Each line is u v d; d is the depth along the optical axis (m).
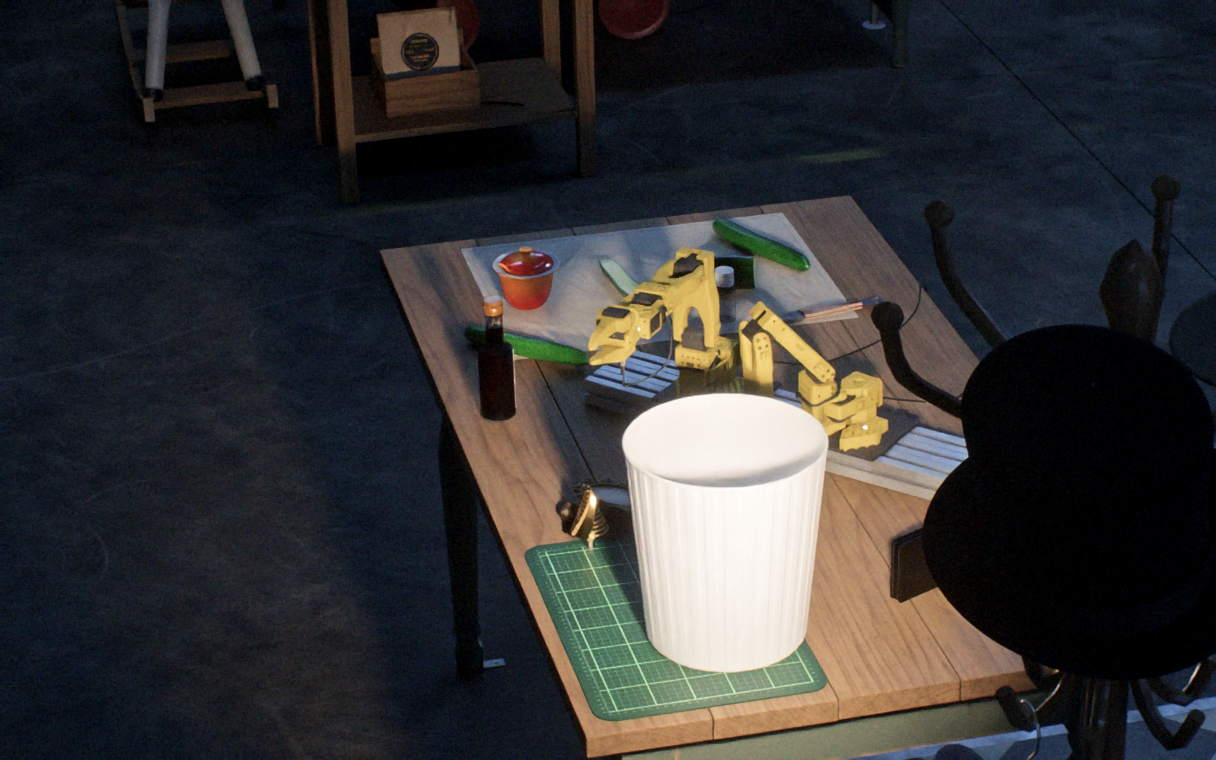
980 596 2.491
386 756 5.139
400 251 5.108
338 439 6.152
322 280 6.821
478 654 5.355
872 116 7.601
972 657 3.951
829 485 4.366
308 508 5.903
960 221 7.028
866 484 4.366
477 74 7.238
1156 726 2.748
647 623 3.980
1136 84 7.762
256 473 6.032
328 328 6.604
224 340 6.563
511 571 4.204
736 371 4.530
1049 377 2.429
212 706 5.286
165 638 5.488
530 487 4.381
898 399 4.491
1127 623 2.425
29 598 5.620
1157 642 2.434
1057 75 7.825
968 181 7.231
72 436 6.186
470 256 5.082
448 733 5.198
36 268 6.915
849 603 4.078
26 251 7.000
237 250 6.975
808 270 5.004
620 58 7.991
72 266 6.920
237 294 6.767
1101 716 2.741
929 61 7.928
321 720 5.241
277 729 5.218
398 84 7.203
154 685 5.348
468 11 7.975
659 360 4.638
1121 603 2.413
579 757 5.126
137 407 6.294
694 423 4.013
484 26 8.227
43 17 8.391
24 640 5.488
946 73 7.850
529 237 5.146
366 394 6.324
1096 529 2.347
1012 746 5.122
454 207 7.161
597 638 4.010
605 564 4.179
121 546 5.786
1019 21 8.179
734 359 4.515
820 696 3.878
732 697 3.877
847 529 4.253
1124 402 2.399
